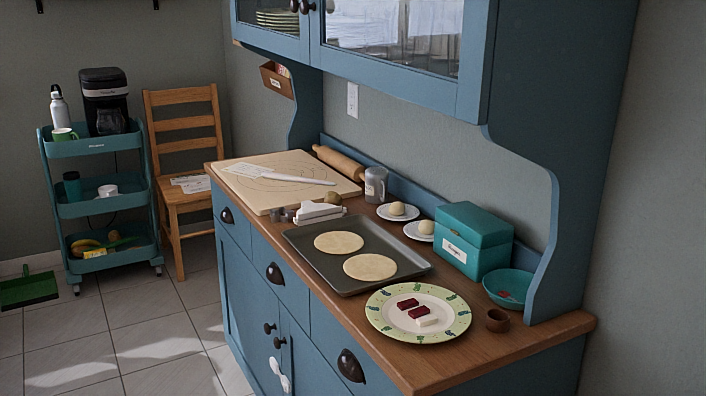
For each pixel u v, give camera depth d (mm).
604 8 905
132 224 3073
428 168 1572
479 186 1393
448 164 1488
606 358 1138
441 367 988
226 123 3221
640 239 1023
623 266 1065
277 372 1654
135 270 2982
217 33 3029
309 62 1359
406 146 1651
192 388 2158
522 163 1250
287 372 1591
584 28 898
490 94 853
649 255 1013
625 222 1044
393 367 988
